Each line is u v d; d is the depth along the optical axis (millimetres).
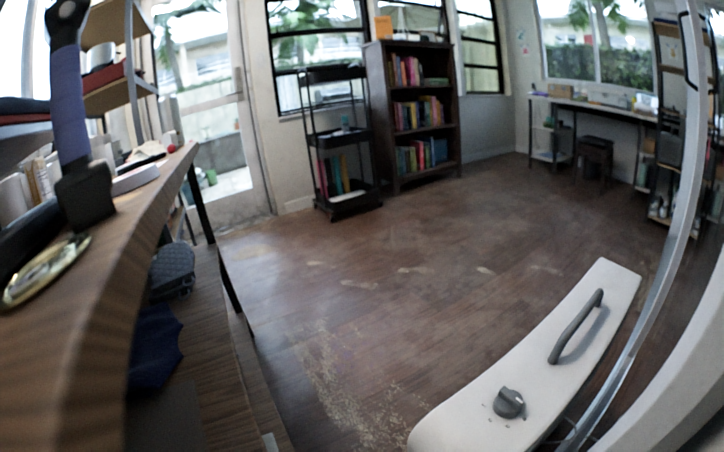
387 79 1955
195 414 340
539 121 2997
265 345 1056
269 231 2026
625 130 2028
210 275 722
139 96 981
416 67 2092
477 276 1307
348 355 989
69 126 114
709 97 187
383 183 2631
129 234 116
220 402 369
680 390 76
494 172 2698
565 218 1688
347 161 2401
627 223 1493
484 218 1831
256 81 1821
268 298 1333
